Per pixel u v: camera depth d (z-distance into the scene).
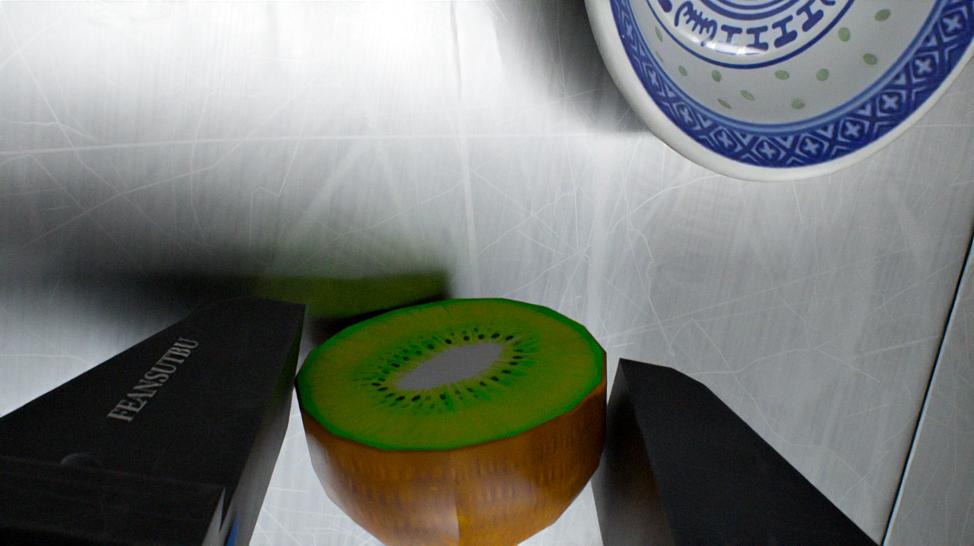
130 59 0.183
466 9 0.205
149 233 0.194
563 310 0.235
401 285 0.217
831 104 0.222
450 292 0.223
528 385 0.186
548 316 0.209
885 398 0.285
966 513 0.277
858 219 0.262
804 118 0.219
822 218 0.257
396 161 0.209
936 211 0.271
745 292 0.254
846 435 0.284
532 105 0.217
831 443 0.282
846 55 0.228
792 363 0.268
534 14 0.211
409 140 0.208
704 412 0.184
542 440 0.175
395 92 0.204
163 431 0.146
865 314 0.273
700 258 0.246
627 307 0.242
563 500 0.184
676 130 0.199
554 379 0.187
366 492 0.177
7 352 0.190
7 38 0.175
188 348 0.170
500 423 0.175
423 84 0.206
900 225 0.268
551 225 0.227
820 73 0.227
